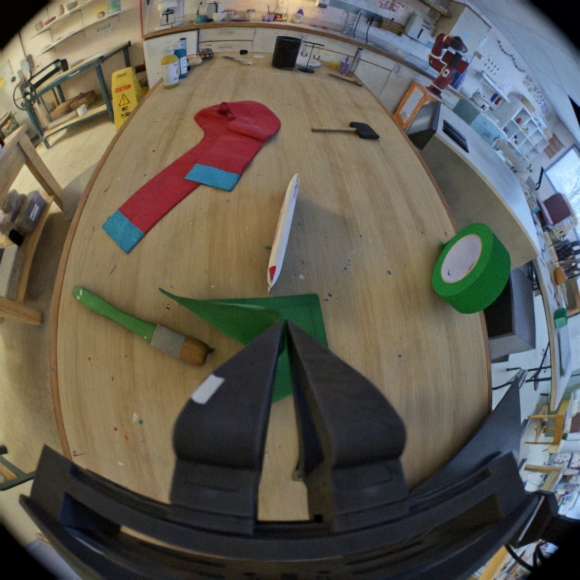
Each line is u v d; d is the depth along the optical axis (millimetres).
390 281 283
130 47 891
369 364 243
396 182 358
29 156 462
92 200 235
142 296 216
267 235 269
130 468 148
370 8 833
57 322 176
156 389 190
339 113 412
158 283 225
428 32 897
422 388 245
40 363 696
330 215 297
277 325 103
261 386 58
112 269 216
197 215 260
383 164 369
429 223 342
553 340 610
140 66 1174
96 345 186
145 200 250
